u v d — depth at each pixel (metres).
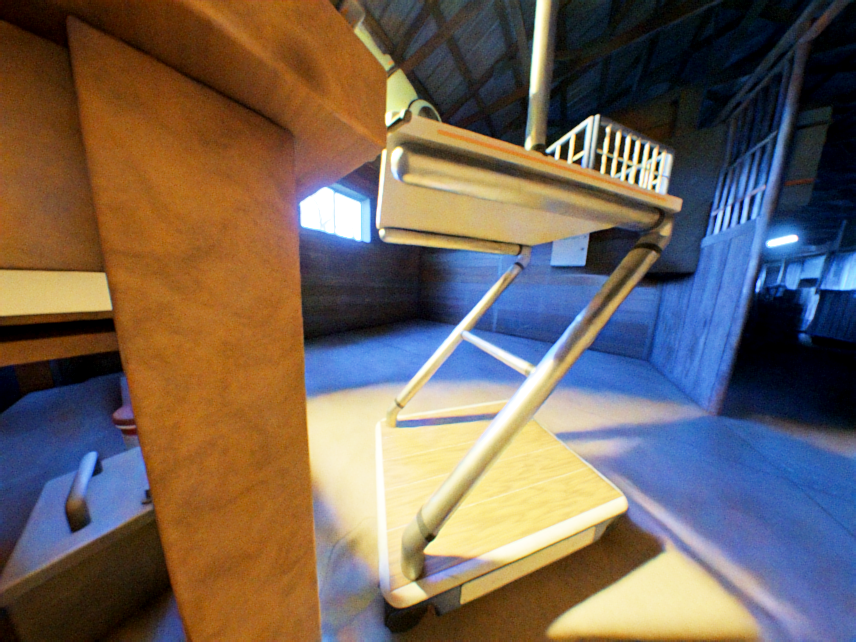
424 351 2.111
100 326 0.119
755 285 1.027
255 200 0.101
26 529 0.232
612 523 0.547
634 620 0.410
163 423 0.086
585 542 0.487
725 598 0.440
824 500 0.666
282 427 0.126
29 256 0.068
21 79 0.063
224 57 0.073
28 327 0.111
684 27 2.762
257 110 0.097
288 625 0.145
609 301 0.412
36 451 0.492
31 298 0.094
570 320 2.517
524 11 2.340
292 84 0.083
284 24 0.076
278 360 0.119
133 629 0.248
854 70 3.183
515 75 2.999
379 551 0.419
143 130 0.072
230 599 0.113
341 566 0.480
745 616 0.413
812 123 0.898
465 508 0.501
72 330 0.108
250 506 0.116
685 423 1.075
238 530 0.113
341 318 2.771
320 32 0.086
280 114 0.099
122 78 0.067
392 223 0.622
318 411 1.061
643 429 1.016
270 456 0.122
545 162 0.309
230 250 0.096
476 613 0.416
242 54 0.072
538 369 0.420
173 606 0.270
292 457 0.133
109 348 0.108
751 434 1.001
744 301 1.055
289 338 0.123
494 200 0.324
